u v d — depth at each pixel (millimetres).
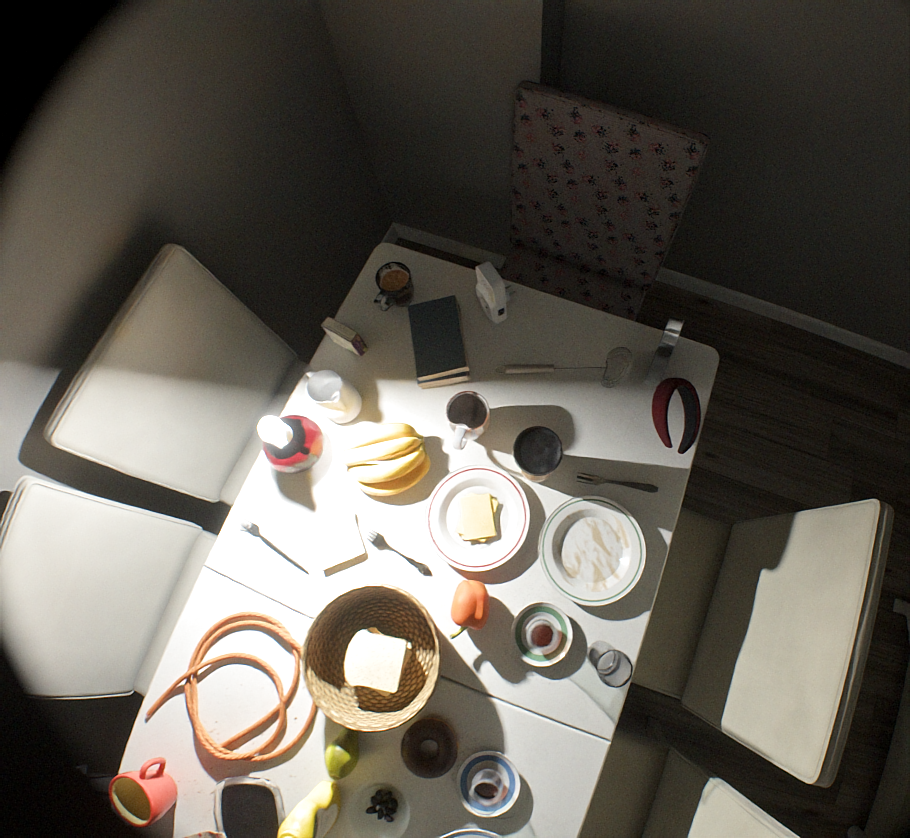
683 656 1195
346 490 1030
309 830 699
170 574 1209
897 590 1675
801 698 783
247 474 1340
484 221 1879
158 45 853
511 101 1342
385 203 1983
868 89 1105
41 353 860
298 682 905
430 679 893
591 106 1122
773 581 1010
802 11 1009
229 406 1259
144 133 914
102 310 971
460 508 1015
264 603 952
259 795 814
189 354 1097
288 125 1312
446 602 959
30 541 828
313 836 705
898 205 1359
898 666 1586
